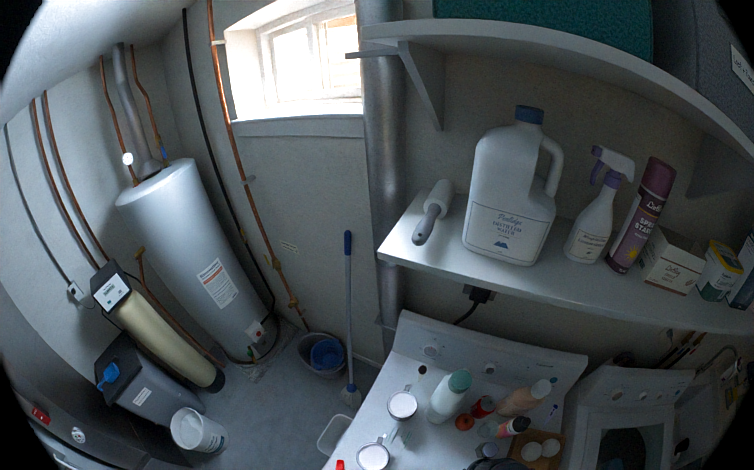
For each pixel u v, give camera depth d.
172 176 0.818
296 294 1.474
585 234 0.334
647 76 0.111
